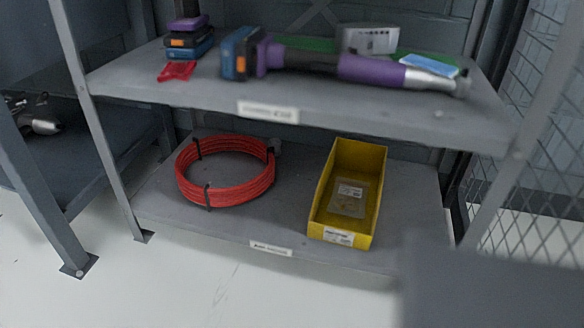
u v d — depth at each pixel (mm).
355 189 870
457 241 906
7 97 1219
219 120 1150
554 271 191
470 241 593
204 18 707
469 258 202
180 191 892
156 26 988
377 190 903
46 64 661
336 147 959
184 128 1215
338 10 831
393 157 1058
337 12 835
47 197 675
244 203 863
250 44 572
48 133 973
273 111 535
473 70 718
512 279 187
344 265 736
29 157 613
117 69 656
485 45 780
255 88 580
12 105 1177
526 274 190
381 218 832
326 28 868
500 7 717
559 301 172
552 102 404
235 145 1033
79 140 975
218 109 565
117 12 842
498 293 179
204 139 989
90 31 765
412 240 214
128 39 1041
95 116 652
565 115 819
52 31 656
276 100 543
